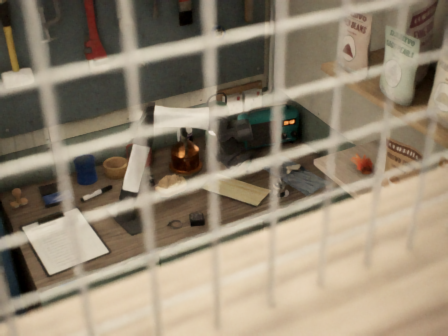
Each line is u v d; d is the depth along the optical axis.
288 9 2.618
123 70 2.493
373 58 2.062
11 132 2.400
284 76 2.792
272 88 2.908
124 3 0.208
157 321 0.288
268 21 2.720
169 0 2.440
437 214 0.381
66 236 2.274
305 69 2.627
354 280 0.336
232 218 2.349
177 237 2.265
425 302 0.322
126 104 2.573
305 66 2.621
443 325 0.334
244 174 2.588
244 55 2.727
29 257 2.191
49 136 2.510
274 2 2.687
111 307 0.323
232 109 0.252
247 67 2.765
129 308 0.322
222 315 0.317
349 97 2.409
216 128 2.112
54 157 0.226
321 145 0.286
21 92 2.342
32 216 2.383
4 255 2.125
